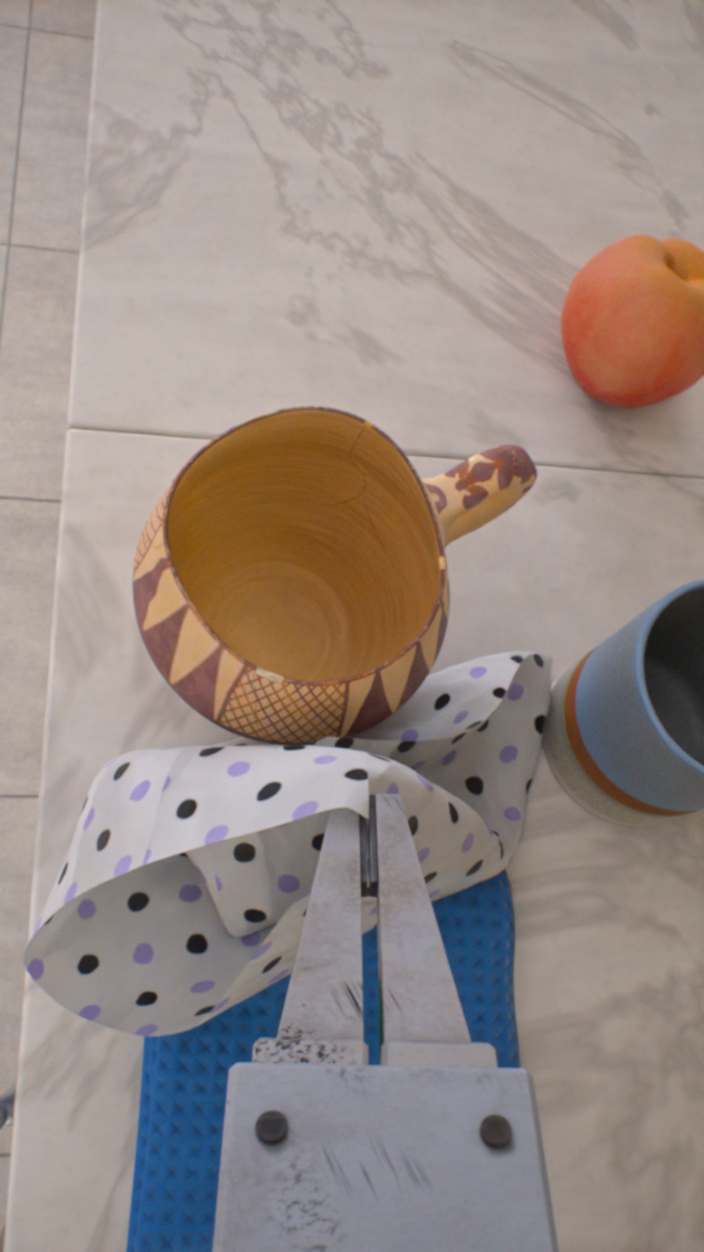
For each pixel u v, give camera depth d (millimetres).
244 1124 206
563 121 602
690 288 482
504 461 394
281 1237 190
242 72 570
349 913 273
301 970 258
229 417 505
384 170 568
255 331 522
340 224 552
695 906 474
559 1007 449
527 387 543
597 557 520
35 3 1699
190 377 508
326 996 252
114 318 510
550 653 499
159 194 536
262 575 469
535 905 461
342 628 468
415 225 561
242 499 440
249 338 521
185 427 499
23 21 1684
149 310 515
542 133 597
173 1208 393
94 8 1718
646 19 639
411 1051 239
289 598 472
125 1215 396
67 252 1574
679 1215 433
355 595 464
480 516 428
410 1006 251
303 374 520
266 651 462
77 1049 410
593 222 584
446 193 571
